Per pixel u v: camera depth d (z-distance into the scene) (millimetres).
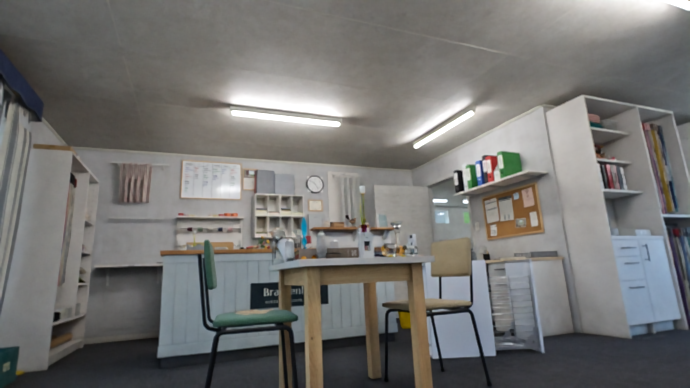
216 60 3141
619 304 3440
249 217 5528
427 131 4940
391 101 4034
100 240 4787
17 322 3157
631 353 2799
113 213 4905
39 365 3148
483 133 5105
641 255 3678
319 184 6020
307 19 2693
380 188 5999
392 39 2968
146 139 4776
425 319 1984
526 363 2647
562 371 2405
